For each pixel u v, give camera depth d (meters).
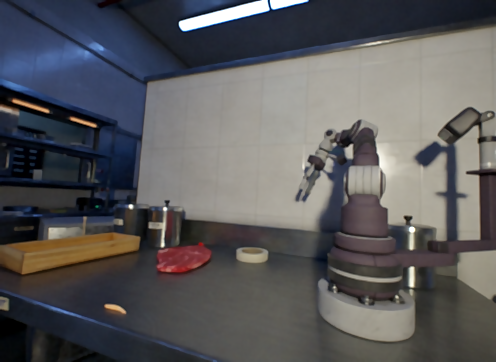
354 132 0.566
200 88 1.112
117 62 2.905
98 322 0.366
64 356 1.365
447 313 0.459
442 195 0.749
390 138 0.815
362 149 0.487
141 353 0.332
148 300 0.448
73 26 2.428
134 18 3.121
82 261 0.655
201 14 2.971
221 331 0.358
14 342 1.558
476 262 0.705
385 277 0.376
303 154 0.915
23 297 0.435
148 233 0.897
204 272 0.628
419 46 0.809
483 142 0.539
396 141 0.808
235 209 0.994
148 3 2.861
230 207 1.003
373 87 0.848
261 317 0.406
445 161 0.754
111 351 0.351
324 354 0.316
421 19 2.891
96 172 2.656
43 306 0.412
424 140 0.779
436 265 0.424
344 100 0.879
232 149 1.025
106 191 2.436
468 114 0.527
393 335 0.353
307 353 0.317
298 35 3.283
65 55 2.366
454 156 0.747
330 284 0.457
